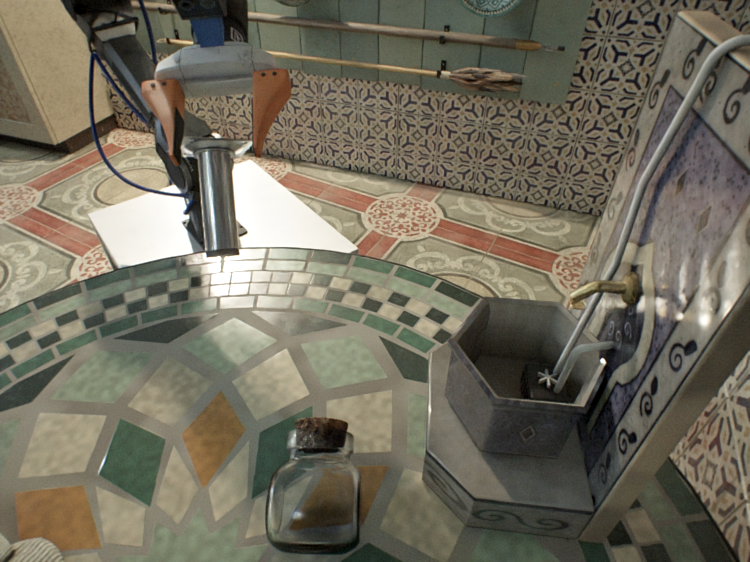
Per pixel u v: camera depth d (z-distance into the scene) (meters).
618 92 1.460
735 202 0.226
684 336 0.260
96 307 0.592
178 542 0.394
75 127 2.072
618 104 1.481
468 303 0.591
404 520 0.405
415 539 0.394
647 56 1.378
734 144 0.230
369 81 1.717
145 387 0.505
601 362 0.365
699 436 0.730
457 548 0.388
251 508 0.413
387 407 0.484
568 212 1.743
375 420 0.474
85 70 2.054
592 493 0.368
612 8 1.339
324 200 1.815
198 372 0.518
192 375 0.516
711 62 0.243
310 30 1.658
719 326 0.231
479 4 1.393
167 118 0.448
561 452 0.391
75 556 0.387
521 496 0.366
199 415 0.480
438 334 0.555
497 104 1.608
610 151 1.573
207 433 0.465
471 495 0.368
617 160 1.583
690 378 0.254
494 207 1.771
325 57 1.699
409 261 1.551
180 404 0.489
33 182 1.930
